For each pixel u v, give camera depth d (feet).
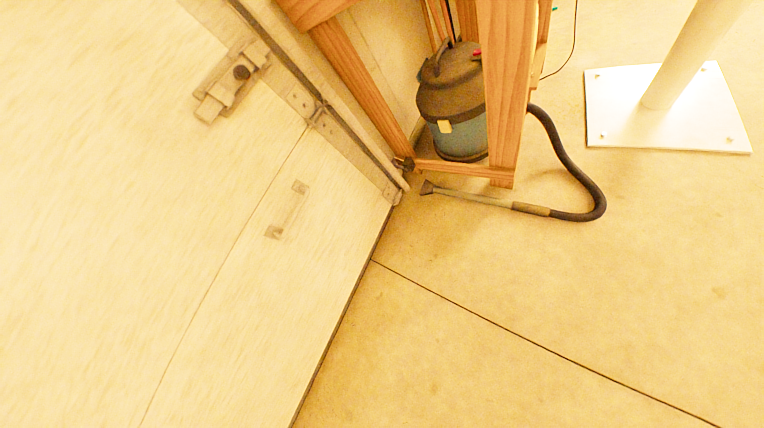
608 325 1.601
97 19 0.729
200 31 1.050
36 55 0.617
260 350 1.871
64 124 0.738
